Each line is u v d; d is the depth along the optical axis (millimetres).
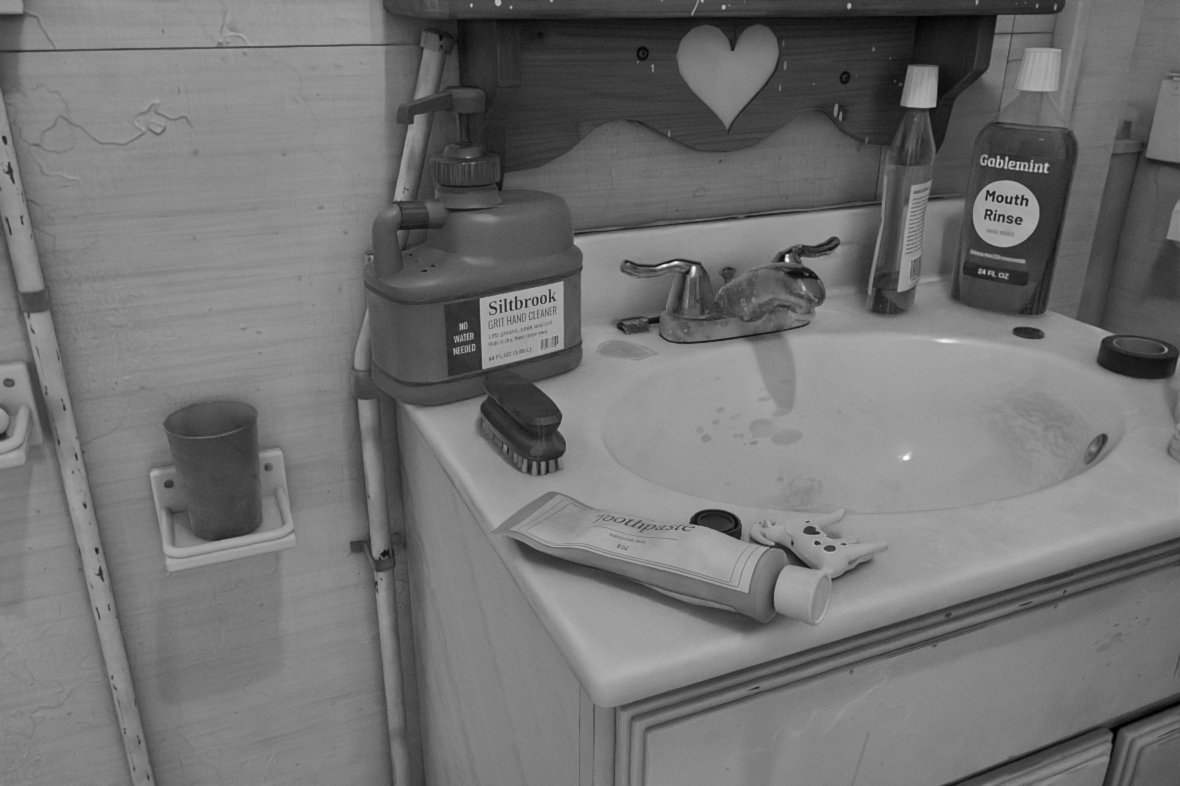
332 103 780
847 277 1032
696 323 878
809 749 564
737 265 969
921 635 575
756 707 531
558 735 574
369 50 777
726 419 871
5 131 683
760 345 892
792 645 504
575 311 803
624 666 467
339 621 958
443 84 810
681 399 842
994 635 597
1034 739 660
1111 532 587
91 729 893
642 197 924
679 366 845
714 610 509
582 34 823
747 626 496
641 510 604
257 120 762
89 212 738
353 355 864
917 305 994
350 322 852
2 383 744
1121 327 2025
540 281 763
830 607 512
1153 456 678
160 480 821
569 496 592
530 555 556
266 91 757
